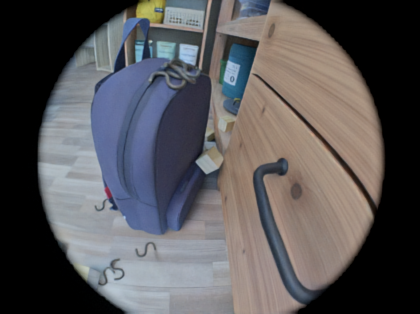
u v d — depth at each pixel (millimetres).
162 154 231
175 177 326
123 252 365
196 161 424
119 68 238
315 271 105
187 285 340
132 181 231
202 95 302
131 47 1008
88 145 614
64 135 629
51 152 543
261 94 234
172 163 275
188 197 377
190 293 328
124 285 311
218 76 1269
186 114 255
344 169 99
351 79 88
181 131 258
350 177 94
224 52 1170
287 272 86
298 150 145
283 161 162
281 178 168
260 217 117
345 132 96
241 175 291
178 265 370
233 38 1099
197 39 1122
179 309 298
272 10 197
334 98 105
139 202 307
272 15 199
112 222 414
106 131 204
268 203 122
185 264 375
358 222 79
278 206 169
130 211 328
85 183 483
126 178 231
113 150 213
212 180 598
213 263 388
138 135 201
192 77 240
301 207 133
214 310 308
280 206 165
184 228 444
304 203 130
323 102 116
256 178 143
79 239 357
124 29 205
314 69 125
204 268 375
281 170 161
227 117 666
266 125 212
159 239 408
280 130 178
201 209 499
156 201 281
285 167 159
